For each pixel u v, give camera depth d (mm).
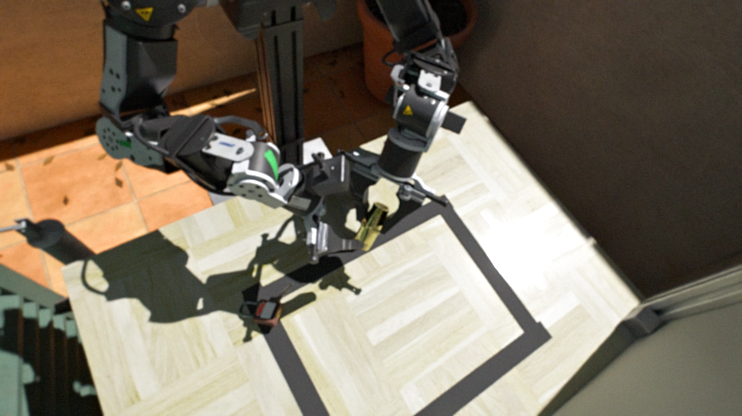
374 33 1601
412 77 575
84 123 1676
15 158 1556
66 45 1421
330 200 769
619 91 1437
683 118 1297
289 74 673
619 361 674
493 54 1870
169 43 504
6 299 851
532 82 1743
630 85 1397
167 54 509
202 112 1798
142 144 517
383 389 621
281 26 584
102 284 632
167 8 459
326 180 496
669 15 1217
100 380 570
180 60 1701
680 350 563
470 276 737
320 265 702
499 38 1803
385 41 1592
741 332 500
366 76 1962
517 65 1776
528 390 655
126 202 1537
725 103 1186
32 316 908
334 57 2097
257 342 626
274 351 623
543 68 1668
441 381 640
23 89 1468
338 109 1929
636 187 1522
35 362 872
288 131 797
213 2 490
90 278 634
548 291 747
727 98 1177
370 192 792
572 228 825
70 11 1343
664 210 1465
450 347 669
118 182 1570
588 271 781
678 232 1453
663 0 1216
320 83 1993
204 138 486
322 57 2083
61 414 926
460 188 830
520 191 851
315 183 499
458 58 2086
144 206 1540
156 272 654
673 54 1250
